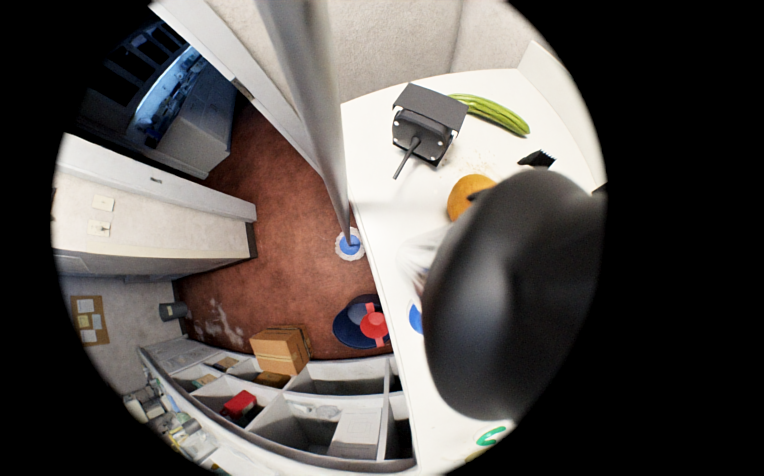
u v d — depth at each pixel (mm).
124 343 684
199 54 1814
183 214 791
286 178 1409
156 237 580
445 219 191
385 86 497
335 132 80
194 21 124
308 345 1037
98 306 564
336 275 1117
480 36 180
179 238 723
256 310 1283
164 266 784
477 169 182
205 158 1694
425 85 230
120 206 402
